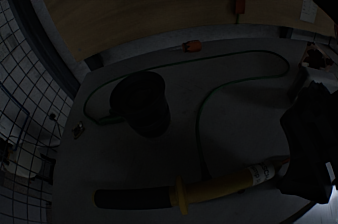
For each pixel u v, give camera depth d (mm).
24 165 402
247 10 303
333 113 54
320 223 82
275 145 177
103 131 245
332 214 76
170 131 210
